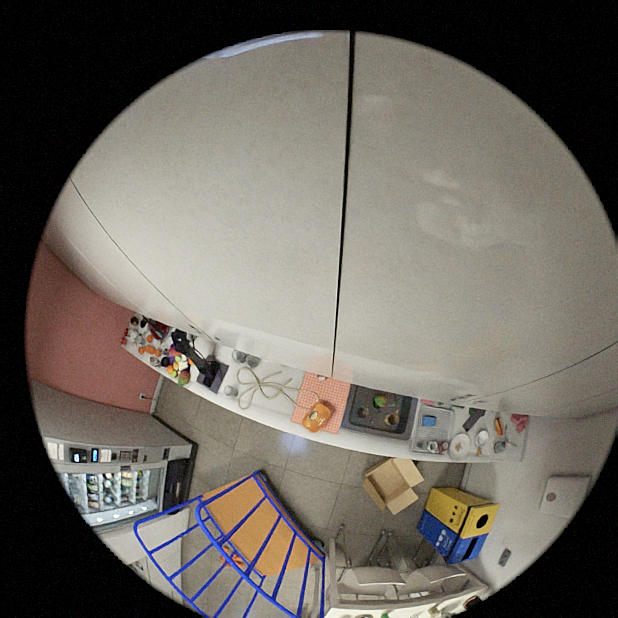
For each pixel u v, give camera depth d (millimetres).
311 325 370
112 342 1246
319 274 234
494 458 1013
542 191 56
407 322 274
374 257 187
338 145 94
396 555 1299
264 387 1272
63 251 308
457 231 127
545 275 110
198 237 210
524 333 194
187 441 1717
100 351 1091
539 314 153
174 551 956
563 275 95
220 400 1227
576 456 413
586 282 77
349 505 1631
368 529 1494
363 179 116
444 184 97
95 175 76
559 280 102
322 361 567
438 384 494
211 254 240
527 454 927
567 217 54
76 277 676
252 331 498
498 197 84
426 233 142
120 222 180
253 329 481
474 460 1033
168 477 1241
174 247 236
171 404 1999
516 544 440
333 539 1438
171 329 1435
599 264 52
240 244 212
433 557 1189
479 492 1275
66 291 596
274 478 1746
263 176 126
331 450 1882
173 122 63
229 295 345
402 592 638
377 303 255
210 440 1870
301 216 162
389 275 203
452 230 128
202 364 1127
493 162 64
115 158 71
